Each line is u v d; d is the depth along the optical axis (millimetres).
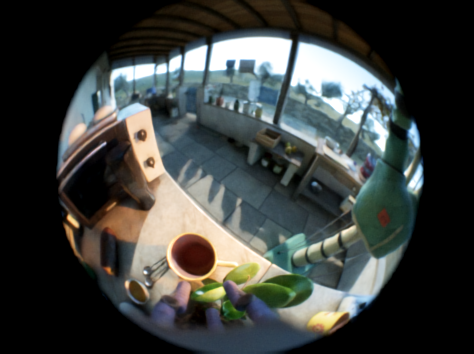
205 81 2103
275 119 1750
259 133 1630
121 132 169
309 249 632
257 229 1156
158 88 7828
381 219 143
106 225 169
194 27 820
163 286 135
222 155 1977
